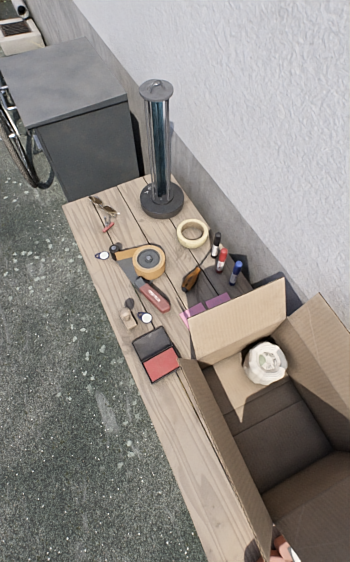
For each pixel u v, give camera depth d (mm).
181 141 1033
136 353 814
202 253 985
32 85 1085
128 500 1300
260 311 638
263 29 525
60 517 1275
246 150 712
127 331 853
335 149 489
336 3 405
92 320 1705
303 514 495
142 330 855
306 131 527
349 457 615
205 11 646
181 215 1064
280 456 697
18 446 1400
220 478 682
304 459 694
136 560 1212
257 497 497
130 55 1138
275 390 771
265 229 779
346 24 403
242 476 487
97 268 956
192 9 684
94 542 1237
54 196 2175
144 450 1389
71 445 1400
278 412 742
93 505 1293
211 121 801
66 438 1414
